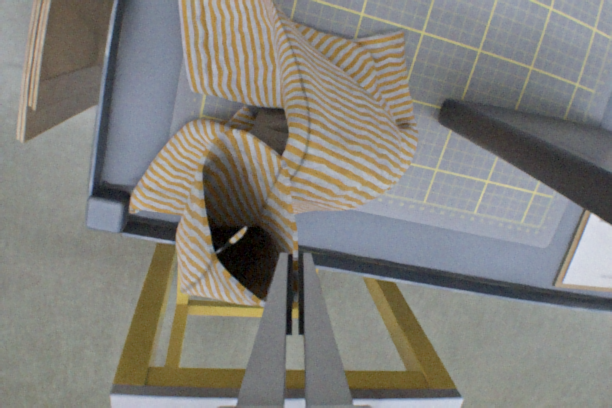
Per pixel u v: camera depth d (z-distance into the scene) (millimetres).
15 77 1119
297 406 453
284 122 312
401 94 373
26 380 1443
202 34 332
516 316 1626
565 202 437
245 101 350
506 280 463
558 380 1789
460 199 419
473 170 411
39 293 1339
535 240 448
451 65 374
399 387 488
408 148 370
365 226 419
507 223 436
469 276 455
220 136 198
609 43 386
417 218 420
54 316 1372
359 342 1566
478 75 380
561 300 467
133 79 347
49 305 1357
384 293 657
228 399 439
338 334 1542
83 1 423
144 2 329
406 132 365
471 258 448
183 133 340
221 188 229
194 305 1193
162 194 361
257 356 136
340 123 260
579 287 478
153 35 338
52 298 1350
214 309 1204
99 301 1375
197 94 354
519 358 1703
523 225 439
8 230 1257
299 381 476
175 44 342
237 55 336
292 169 232
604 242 460
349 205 284
